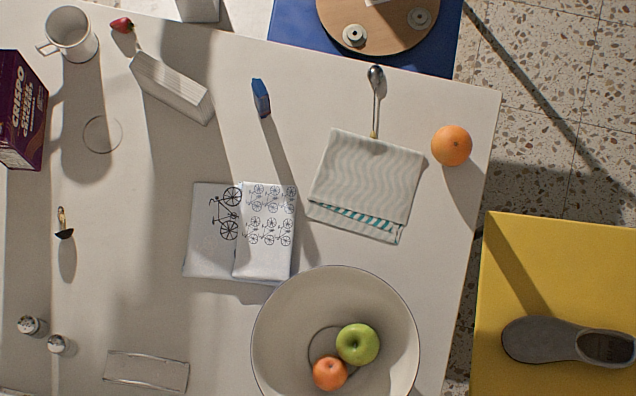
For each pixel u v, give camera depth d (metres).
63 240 1.841
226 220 1.838
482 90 1.892
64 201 1.858
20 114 1.730
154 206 1.853
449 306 1.801
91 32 1.852
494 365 2.042
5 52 1.699
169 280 1.821
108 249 1.836
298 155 1.870
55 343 1.711
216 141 1.879
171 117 1.891
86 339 1.799
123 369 1.782
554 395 2.026
